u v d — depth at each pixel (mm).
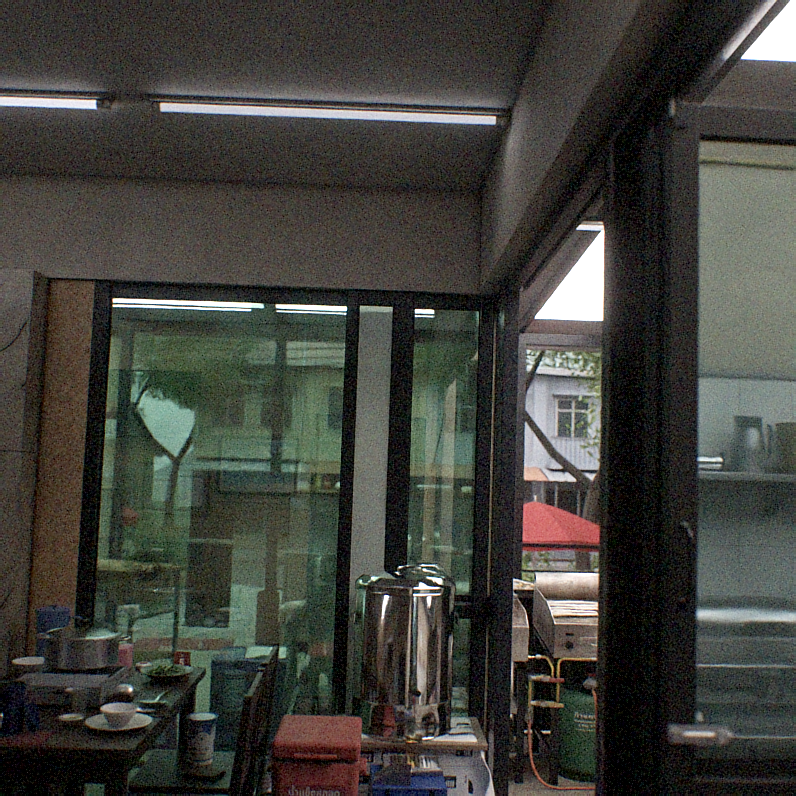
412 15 2503
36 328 3853
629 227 2014
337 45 2693
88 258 3962
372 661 3493
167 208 3989
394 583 3494
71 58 2833
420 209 4016
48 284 3997
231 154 3656
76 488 3903
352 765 2996
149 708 3033
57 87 3055
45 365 3944
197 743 3434
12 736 2695
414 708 3377
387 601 3486
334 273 3983
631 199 2020
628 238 2012
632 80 1828
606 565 1955
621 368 1988
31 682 3048
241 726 2754
